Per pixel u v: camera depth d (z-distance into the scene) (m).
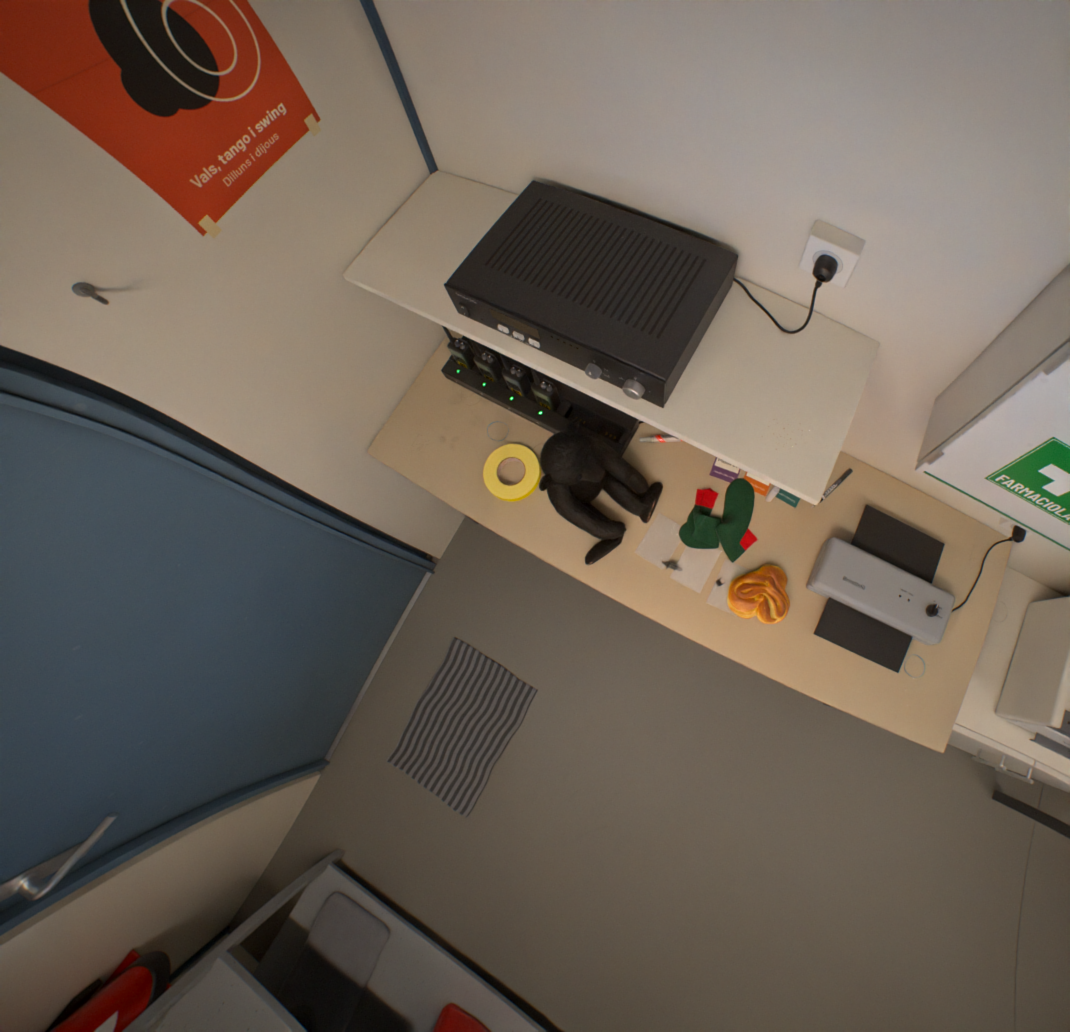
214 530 1.004
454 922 1.672
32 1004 1.123
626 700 2.000
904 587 1.193
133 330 0.675
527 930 1.665
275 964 1.549
